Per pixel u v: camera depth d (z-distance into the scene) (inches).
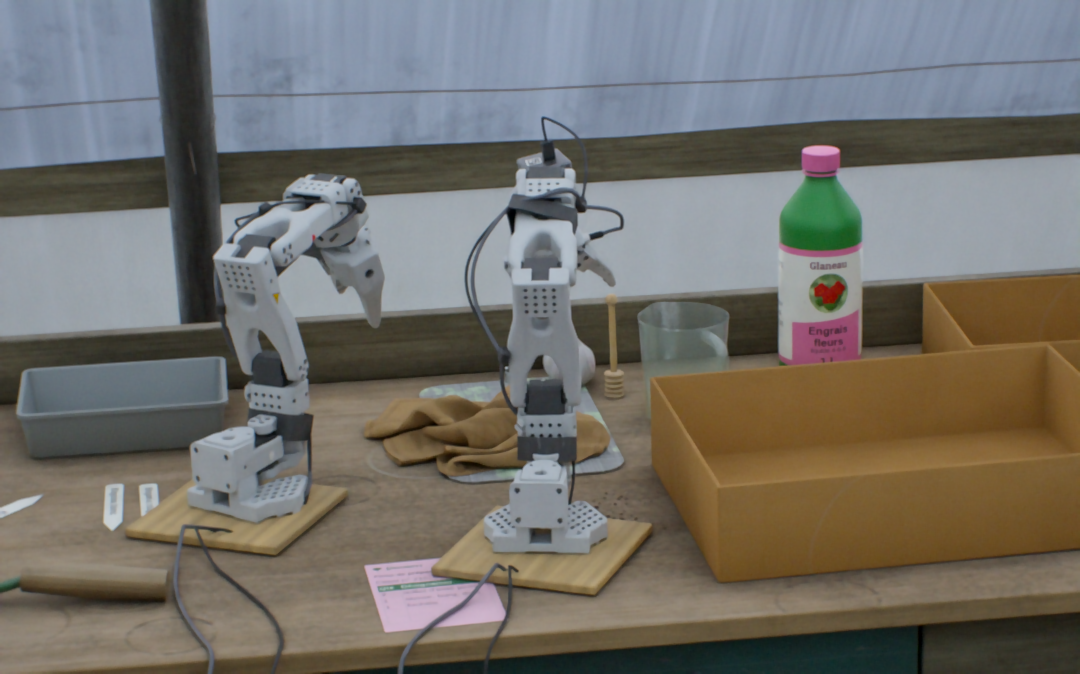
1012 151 133.11
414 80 123.62
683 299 118.29
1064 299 118.86
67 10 116.19
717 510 95.63
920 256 141.27
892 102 129.60
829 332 114.06
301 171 128.54
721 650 96.07
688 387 106.50
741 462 106.94
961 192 137.21
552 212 100.05
